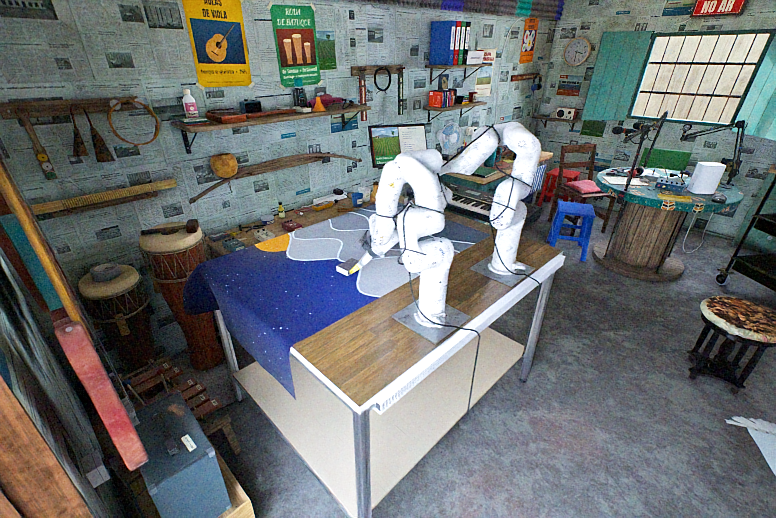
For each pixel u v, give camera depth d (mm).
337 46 2539
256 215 2542
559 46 4505
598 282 3276
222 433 1987
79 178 1823
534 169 1446
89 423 1941
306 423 1771
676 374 2369
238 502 1442
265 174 2485
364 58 2724
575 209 3528
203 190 2241
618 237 3512
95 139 1760
